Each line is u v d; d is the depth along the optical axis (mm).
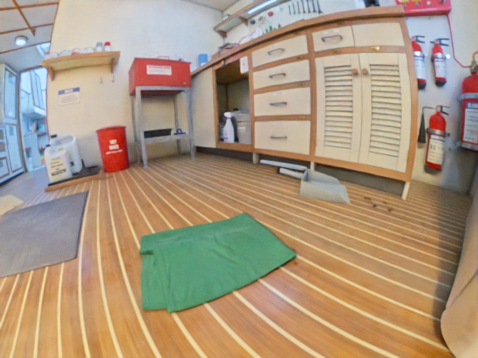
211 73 1378
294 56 777
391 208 472
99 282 273
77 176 999
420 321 105
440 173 575
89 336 154
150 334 188
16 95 1401
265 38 838
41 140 2741
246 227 445
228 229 457
